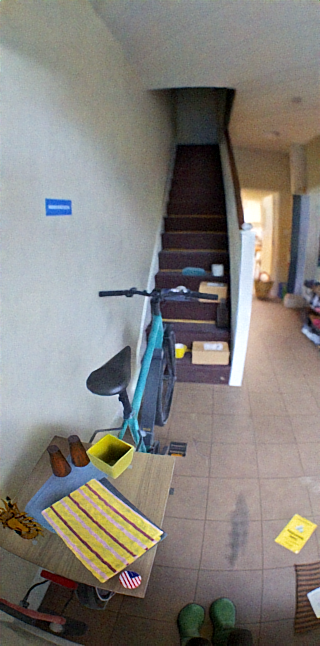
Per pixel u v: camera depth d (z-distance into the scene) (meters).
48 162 0.793
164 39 1.048
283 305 4.238
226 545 0.907
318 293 2.720
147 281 2.499
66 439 0.728
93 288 1.319
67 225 1.006
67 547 0.400
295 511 1.018
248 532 0.959
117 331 1.724
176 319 2.576
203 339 2.356
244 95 1.892
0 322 0.674
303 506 1.034
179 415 1.893
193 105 3.725
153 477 0.606
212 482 1.304
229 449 1.539
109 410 1.611
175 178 3.430
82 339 1.225
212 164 3.637
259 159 3.950
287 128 2.602
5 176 0.602
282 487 1.192
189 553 0.887
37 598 0.557
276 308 4.096
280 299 4.566
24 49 0.439
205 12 0.710
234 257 2.555
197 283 2.630
